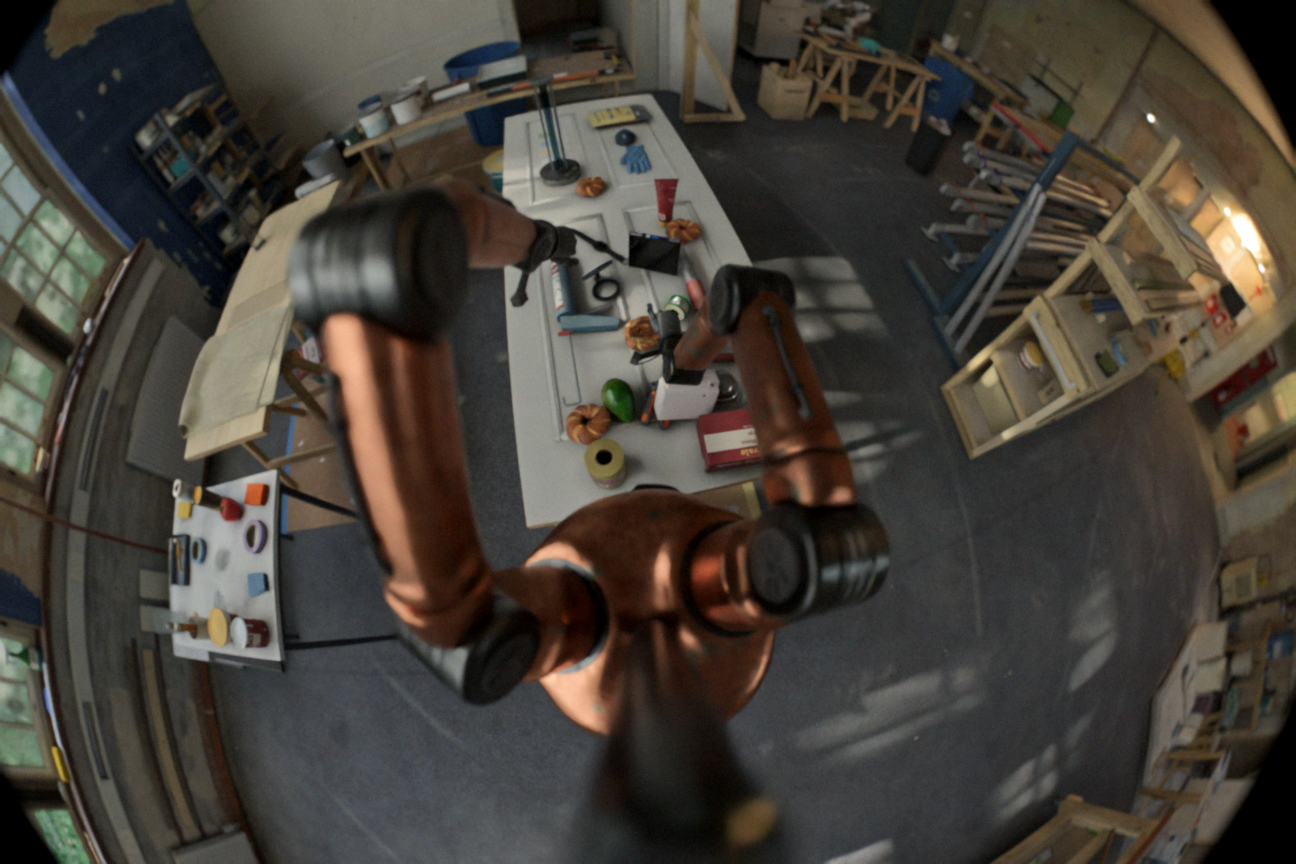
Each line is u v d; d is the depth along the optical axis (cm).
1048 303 101.8
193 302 171.4
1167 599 105.4
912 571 149.4
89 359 82.2
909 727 121.9
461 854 106.2
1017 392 129.2
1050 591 134.4
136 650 82.6
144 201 106.9
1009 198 144.2
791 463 35.7
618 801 6.0
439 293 20.9
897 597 145.9
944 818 96.8
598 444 85.3
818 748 124.1
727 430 90.7
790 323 43.4
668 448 96.5
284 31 141.2
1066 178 120.3
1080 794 71.2
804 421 36.7
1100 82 133.5
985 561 146.6
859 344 193.3
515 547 162.5
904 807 104.9
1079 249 122.3
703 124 279.0
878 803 108.5
